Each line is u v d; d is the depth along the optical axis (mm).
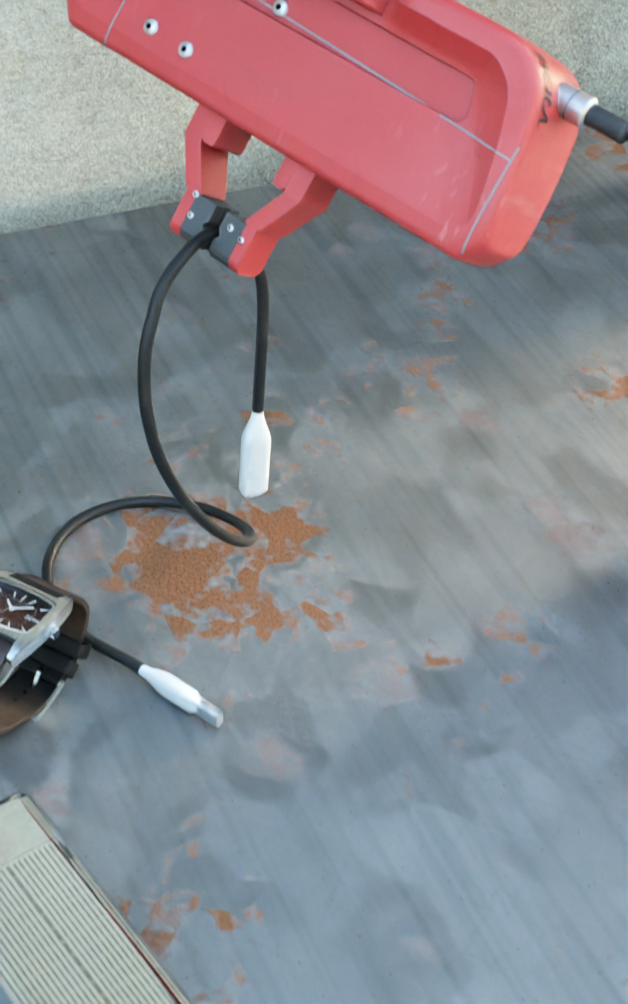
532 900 664
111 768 700
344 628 765
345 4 609
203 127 643
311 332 926
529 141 577
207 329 923
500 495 837
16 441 847
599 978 640
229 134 645
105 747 708
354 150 607
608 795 704
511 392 897
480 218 584
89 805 686
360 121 606
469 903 661
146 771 700
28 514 809
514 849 681
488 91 583
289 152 620
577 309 955
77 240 979
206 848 674
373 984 633
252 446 745
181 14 638
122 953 608
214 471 839
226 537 724
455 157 590
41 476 829
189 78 637
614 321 949
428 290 961
